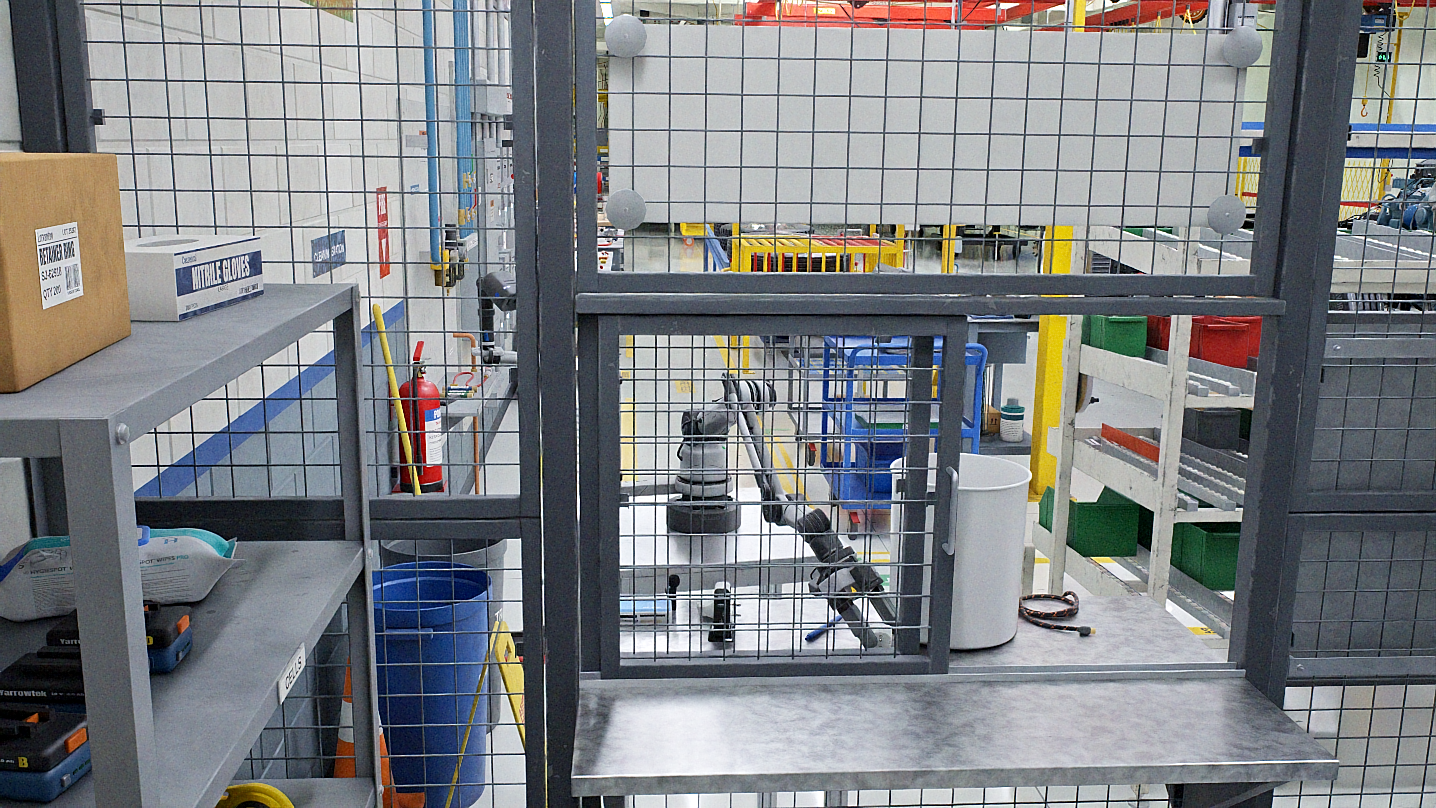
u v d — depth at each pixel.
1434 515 1.985
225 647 1.430
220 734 1.223
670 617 2.172
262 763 2.860
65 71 1.720
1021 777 1.696
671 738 1.763
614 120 1.817
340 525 1.875
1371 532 2.026
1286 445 1.931
